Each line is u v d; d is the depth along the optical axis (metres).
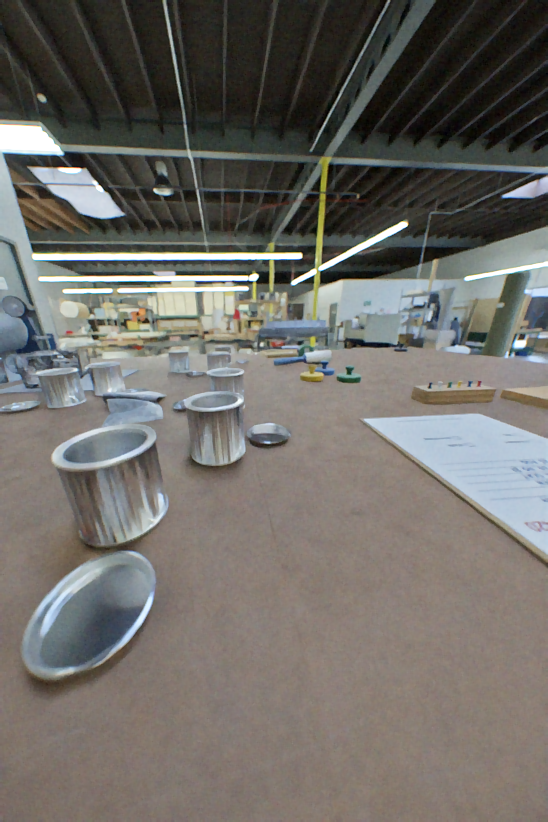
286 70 3.883
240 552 0.185
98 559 0.174
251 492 0.251
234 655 0.128
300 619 0.143
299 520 0.214
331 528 0.205
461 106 4.623
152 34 3.359
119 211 7.991
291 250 13.470
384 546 0.187
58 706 0.112
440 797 0.089
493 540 0.190
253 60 3.723
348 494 0.244
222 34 3.305
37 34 3.091
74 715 0.109
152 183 6.874
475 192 7.391
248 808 0.087
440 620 0.141
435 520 0.210
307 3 3.072
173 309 15.241
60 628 0.141
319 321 2.489
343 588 0.159
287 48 3.571
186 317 16.734
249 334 7.115
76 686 0.118
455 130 4.948
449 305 6.907
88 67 3.764
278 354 1.216
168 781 0.093
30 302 2.875
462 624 0.138
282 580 0.164
